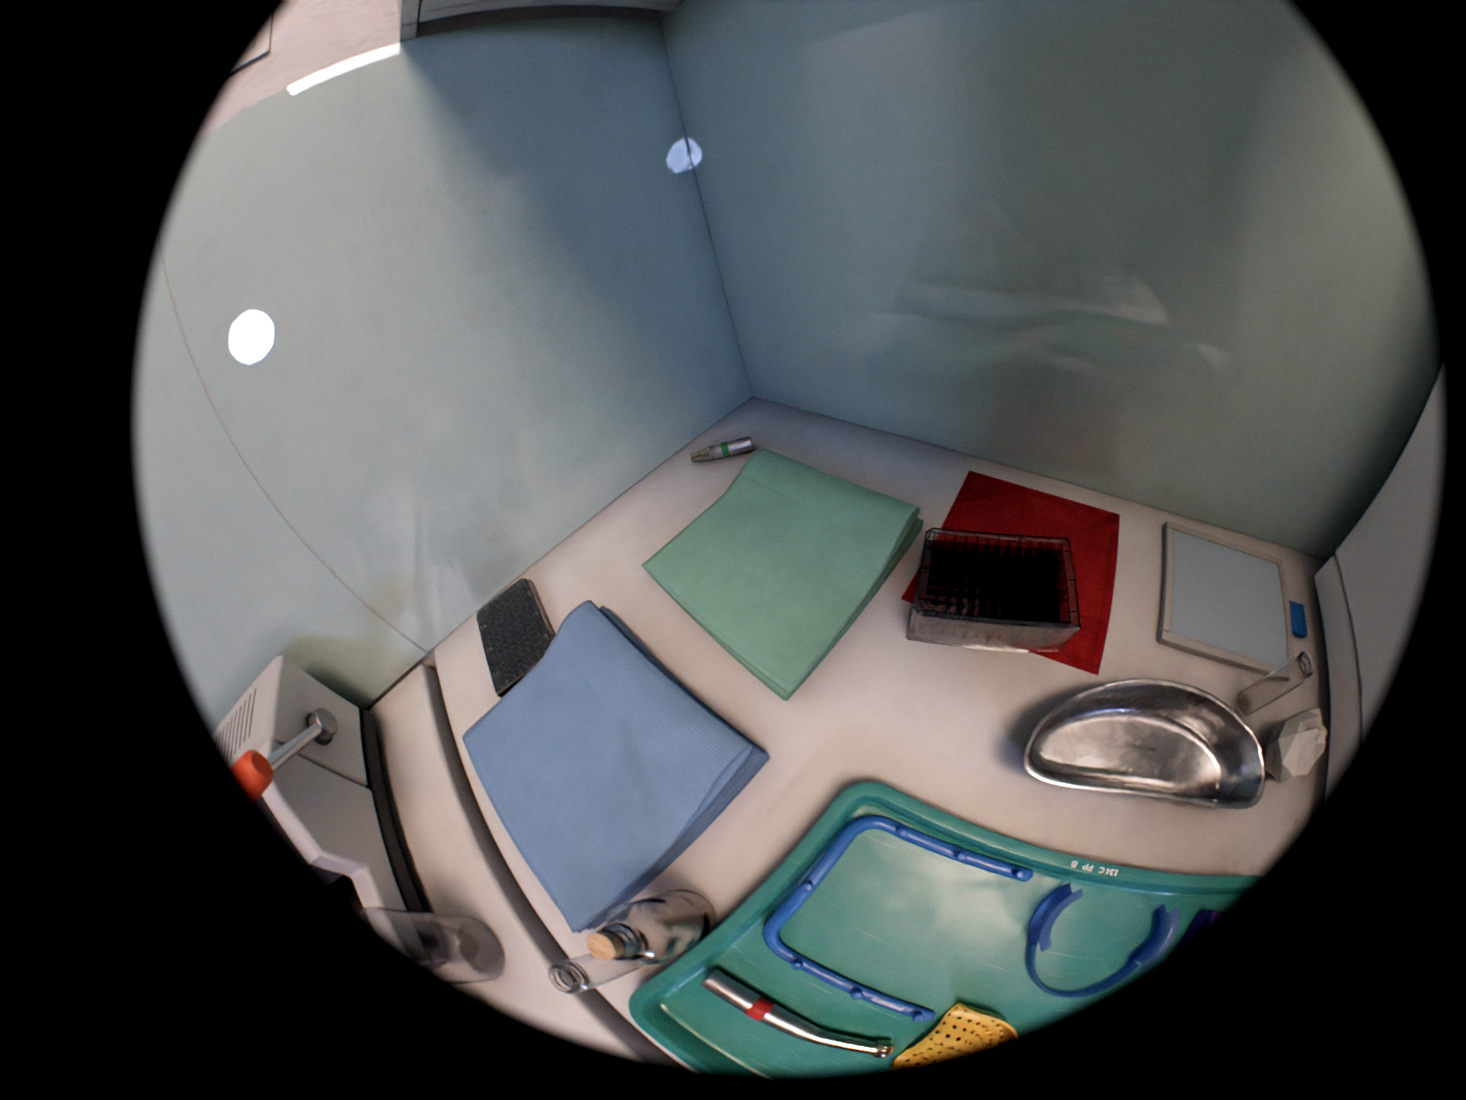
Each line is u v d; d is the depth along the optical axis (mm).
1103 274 217
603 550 382
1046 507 315
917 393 407
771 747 197
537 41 206
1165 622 174
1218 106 81
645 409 465
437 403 262
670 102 355
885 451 442
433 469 267
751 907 91
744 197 399
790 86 280
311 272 130
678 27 286
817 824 135
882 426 469
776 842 138
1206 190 124
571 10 212
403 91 133
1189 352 190
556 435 375
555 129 271
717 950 65
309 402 152
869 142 278
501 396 316
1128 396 247
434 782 136
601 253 364
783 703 224
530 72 220
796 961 59
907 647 244
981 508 337
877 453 441
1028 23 135
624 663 227
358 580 197
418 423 249
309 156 87
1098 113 150
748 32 257
